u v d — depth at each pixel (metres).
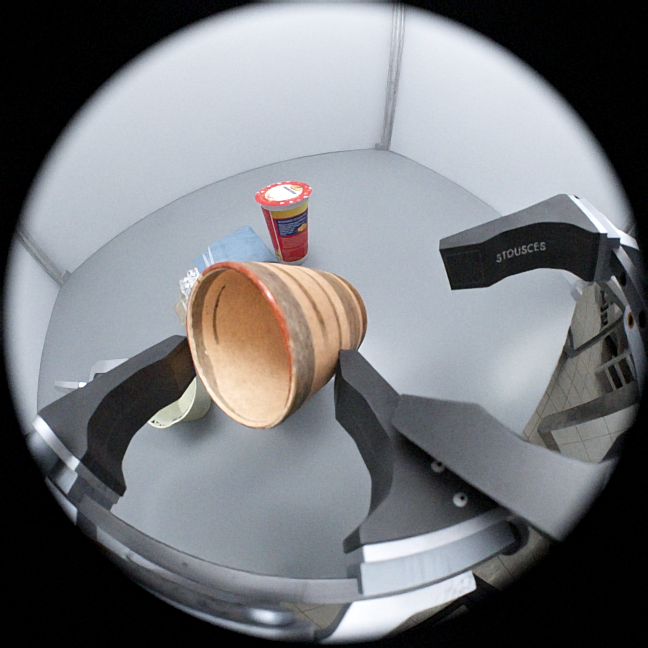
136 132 0.251
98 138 0.183
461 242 0.077
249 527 0.138
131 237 0.398
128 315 0.268
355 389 0.073
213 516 0.140
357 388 0.073
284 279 0.078
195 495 0.150
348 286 0.131
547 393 0.896
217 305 0.109
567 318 0.266
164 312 0.270
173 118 0.288
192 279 0.283
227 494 0.156
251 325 0.138
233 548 0.121
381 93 0.468
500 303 0.280
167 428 0.187
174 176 0.423
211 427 0.194
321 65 0.328
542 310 0.275
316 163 0.553
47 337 0.234
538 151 0.237
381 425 0.058
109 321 0.261
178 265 0.322
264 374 0.128
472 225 0.396
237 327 0.128
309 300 0.081
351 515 0.150
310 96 0.416
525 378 0.213
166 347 0.082
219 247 0.308
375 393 0.071
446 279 0.302
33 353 0.176
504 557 0.379
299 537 0.136
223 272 0.086
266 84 0.333
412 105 0.457
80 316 0.268
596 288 1.507
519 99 0.178
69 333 0.244
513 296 0.289
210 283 0.092
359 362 0.088
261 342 0.143
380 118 0.564
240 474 0.170
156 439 0.177
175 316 0.266
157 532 0.111
